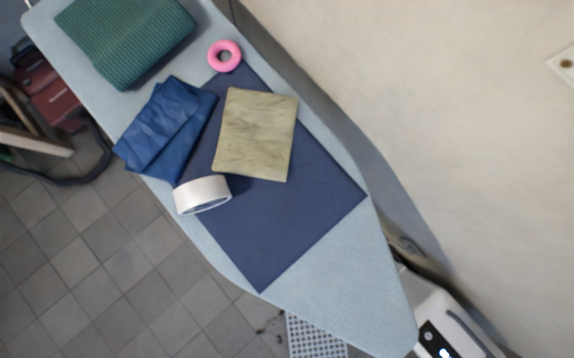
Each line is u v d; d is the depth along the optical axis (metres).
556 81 0.260
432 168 0.553
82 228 1.406
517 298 0.655
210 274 1.370
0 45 1.289
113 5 0.596
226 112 0.563
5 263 1.382
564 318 0.546
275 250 0.533
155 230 1.403
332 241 0.538
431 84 0.394
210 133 0.569
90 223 1.410
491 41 0.283
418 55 0.375
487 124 0.362
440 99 0.400
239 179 0.554
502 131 0.351
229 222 0.542
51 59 0.598
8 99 1.344
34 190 1.437
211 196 0.457
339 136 0.879
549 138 0.306
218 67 0.572
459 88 0.358
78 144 1.473
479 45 0.296
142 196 1.430
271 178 0.539
